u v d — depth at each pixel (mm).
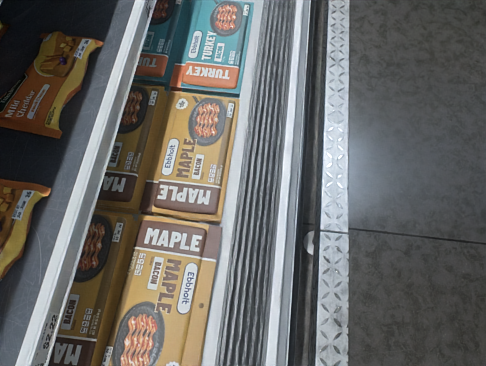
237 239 685
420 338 1019
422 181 1209
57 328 416
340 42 1167
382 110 1319
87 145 476
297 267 726
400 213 1164
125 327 626
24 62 530
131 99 812
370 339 1017
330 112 1061
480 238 1133
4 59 532
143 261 670
